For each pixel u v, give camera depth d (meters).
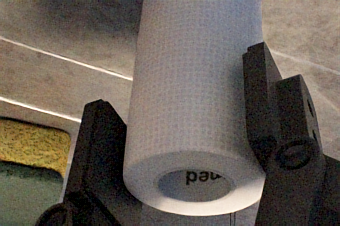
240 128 0.170
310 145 0.142
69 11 0.231
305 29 0.230
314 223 0.130
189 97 0.171
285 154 0.143
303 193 0.132
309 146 0.143
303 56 0.243
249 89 0.162
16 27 0.241
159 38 0.189
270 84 0.162
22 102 0.286
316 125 0.169
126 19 0.230
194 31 0.185
